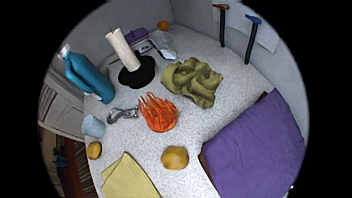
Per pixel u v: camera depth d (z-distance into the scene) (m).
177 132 0.234
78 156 1.366
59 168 1.267
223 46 0.305
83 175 1.211
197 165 0.201
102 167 0.240
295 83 0.125
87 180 1.165
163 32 0.302
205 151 0.168
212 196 0.170
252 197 0.117
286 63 0.126
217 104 0.238
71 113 0.463
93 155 0.222
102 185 0.218
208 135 0.218
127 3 0.249
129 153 0.239
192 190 0.184
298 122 0.155
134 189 0.203
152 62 0.293
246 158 0.145
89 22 0.224
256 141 0.149
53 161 1.129
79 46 0.301
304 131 0.128
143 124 0.259
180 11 0.353
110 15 0.267
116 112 0.295
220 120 0.223
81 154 1.363
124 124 0.272
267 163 0.130
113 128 0.276
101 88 0.255
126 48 0.203
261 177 0.126
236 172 0.143
